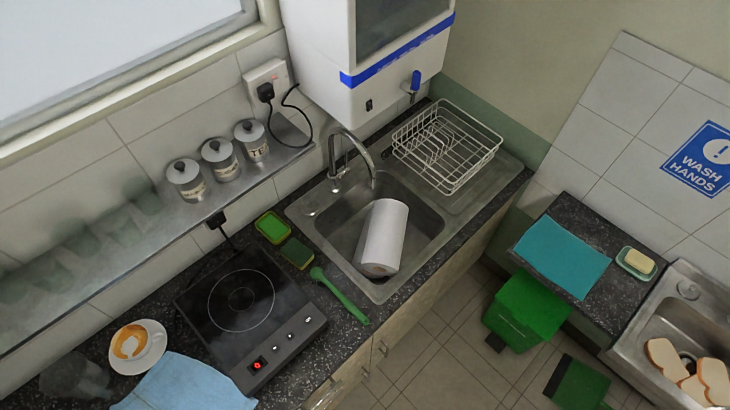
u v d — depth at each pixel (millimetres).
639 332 1271
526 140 1545
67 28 735
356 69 911
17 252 877
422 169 1486
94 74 813
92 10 744
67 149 813
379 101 1058
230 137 1103
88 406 1111
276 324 1175
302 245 1346
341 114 1042
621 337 1260
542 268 1369
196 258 1332
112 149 881
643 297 1333
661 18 1013
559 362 2041
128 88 848
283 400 1131
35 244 894
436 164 1588
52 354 1142
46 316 847
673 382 1302
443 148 1631
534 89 1388
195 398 1120
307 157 1424
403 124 1682
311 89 1080
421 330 2102
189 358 1178
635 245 1432
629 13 1056
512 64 1393
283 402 1128
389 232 1350
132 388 1136
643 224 1390
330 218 1523
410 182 1532
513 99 1476
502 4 1291
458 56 1543
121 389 1134
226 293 1218
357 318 1245
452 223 1442
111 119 838
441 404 1924
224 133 1079
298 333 1166
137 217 974
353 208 1608
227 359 1121
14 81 729
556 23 1204
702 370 1298
